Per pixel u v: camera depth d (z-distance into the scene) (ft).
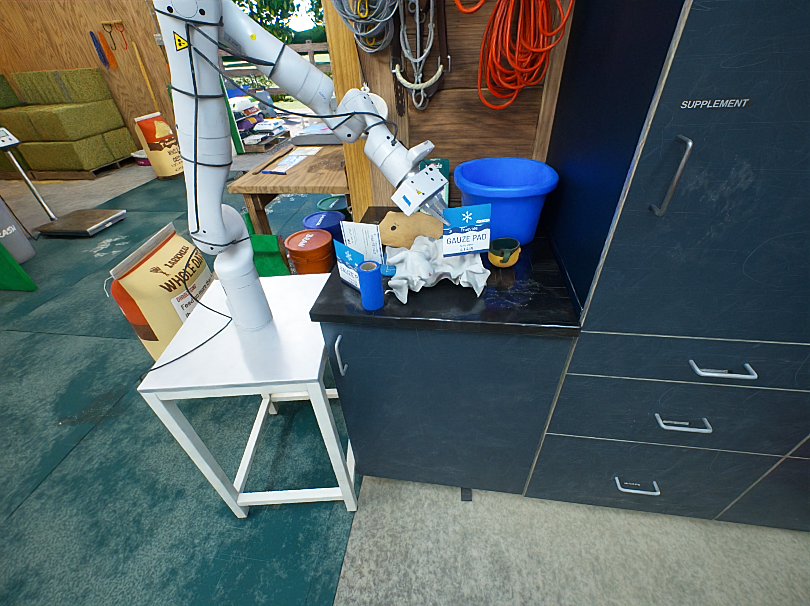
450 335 2.602
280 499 3.871
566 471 3.434
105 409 5.509
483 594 3.480
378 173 3.915
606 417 2.874
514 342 2.554
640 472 3.269
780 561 3.573
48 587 3.700
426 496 4.241
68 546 4.000
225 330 3.195
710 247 1.916
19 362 6.453
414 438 3.501
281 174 5.379
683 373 2.478
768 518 3.426
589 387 2.694
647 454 3.091
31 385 5.987
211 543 3.953
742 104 1.522
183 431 3.051
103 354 6.514
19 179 16.130
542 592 3.470
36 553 3.959
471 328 2.455
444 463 3.707
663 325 2.261
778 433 2.703
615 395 2.706
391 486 4.355
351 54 3.388
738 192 1.733
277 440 4.934
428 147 2.367
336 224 6.828
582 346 2.461
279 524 4.075
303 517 4.122
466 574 3.615
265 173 5.493
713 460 3.011
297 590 3.578
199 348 3.022
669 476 3.242
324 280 3.776
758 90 1.487
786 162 1.628
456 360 2.751
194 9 1.742
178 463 4.733
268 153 17.686
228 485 3.730
